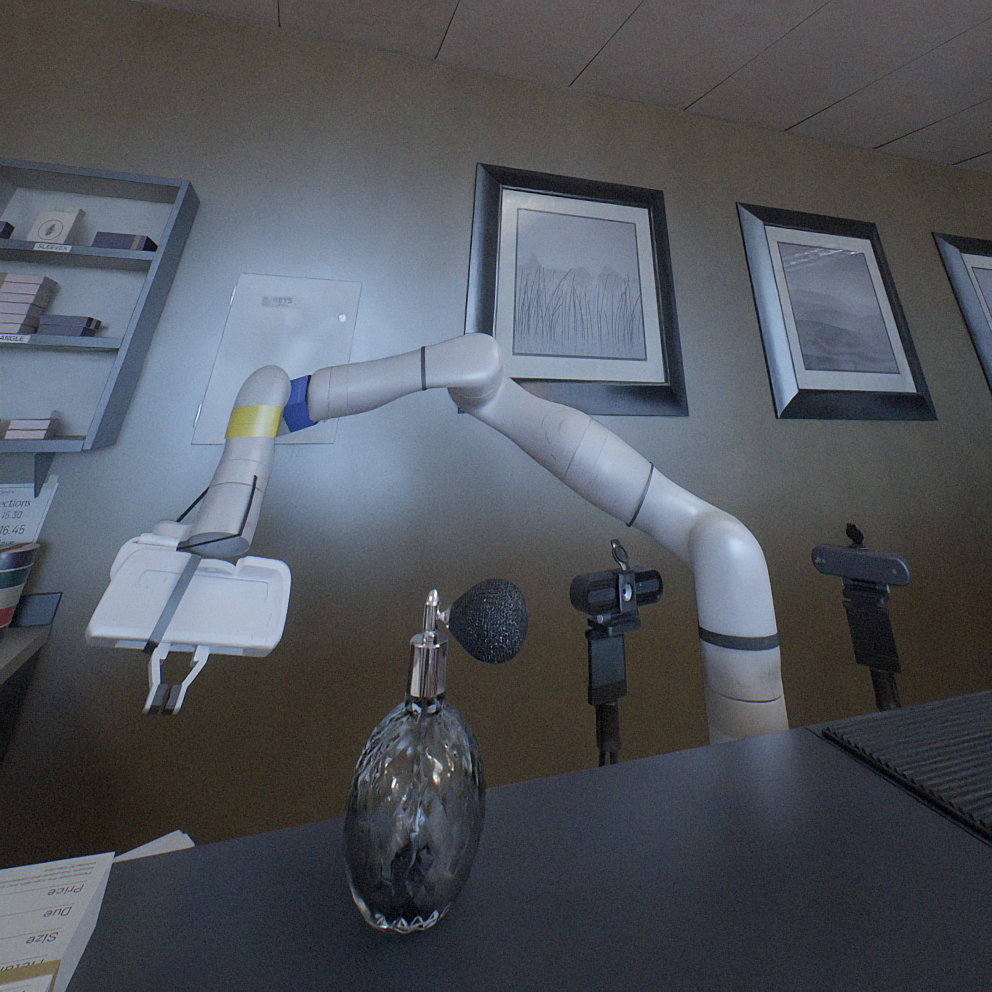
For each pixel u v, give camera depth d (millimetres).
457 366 838
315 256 1714
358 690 1287
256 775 1173
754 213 2389
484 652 341
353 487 1467
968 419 2278
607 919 291
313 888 307
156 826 1097
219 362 1420
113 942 274
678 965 268
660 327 1960
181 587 611
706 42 2083
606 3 1891
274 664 1260
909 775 402
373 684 1300
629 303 1973
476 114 2172
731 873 322
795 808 375
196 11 1960
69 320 1299
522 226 1974
